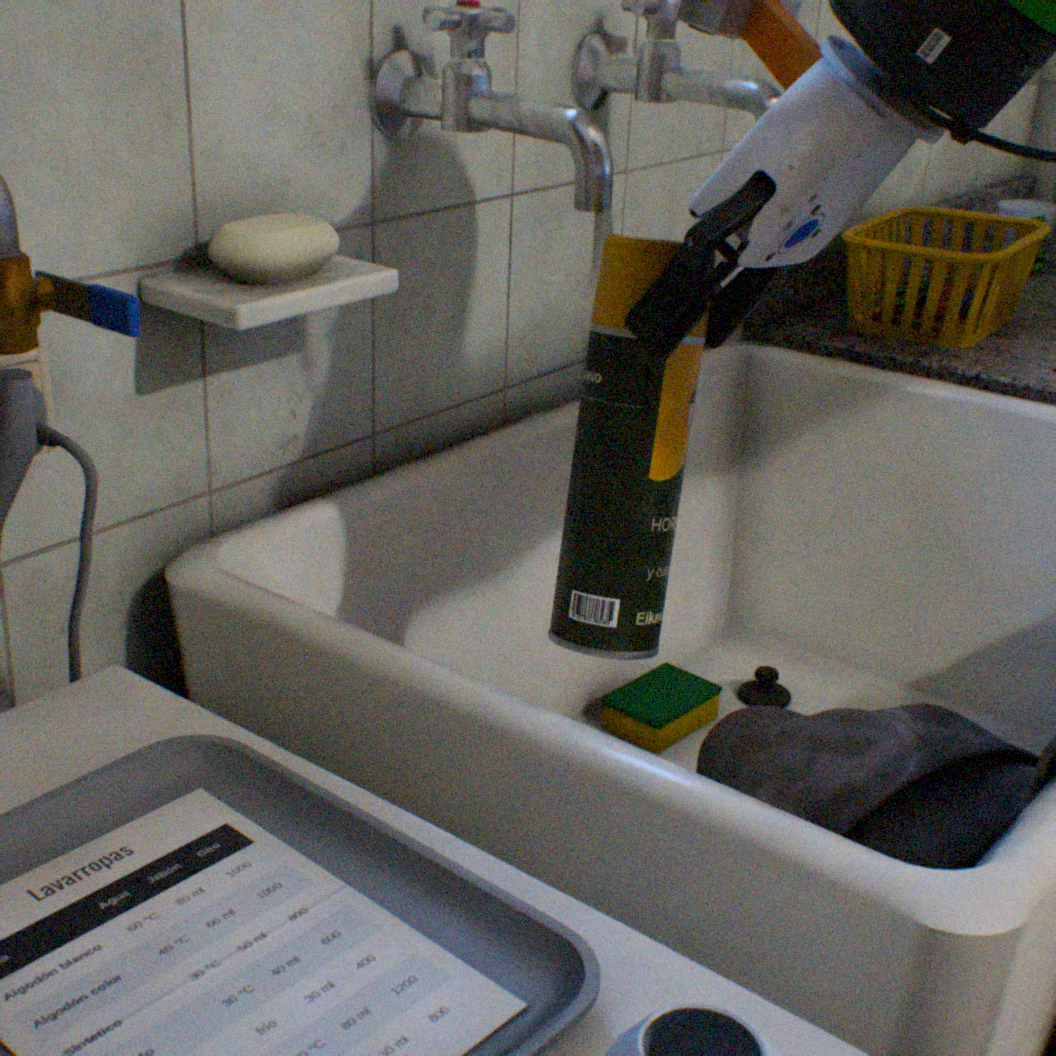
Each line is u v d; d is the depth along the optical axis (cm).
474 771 75.5
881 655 133.6
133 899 62.9
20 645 84.7
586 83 111.2
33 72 75.8
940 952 60.9
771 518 137.6
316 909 62.5
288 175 91.0
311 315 95.8
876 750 92.4
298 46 89.0
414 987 58.4
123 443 86.5
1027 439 121.5
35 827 66.5
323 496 98.3
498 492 110.5
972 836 89.1
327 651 79.9
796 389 133.3
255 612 83.4
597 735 71.3
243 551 91.3
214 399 91.1
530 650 117.9
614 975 60.1
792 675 134.8
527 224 111.4
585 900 73.6
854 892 62.3
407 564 103.7
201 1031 55.9
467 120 92.3
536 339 116.4
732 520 140.2
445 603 108.0
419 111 94.7
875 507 130.9
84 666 88.8
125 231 82.6
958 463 125.4
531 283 113.8
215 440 92.1
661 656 134.7
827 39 72.8
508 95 90.9
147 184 83.0
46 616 85.5
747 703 129.3
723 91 105.2
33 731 75.7
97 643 89.1
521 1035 56.4
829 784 91.9
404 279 102.0
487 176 106.2
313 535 95.7
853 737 94.0
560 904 64.1
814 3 136.5
